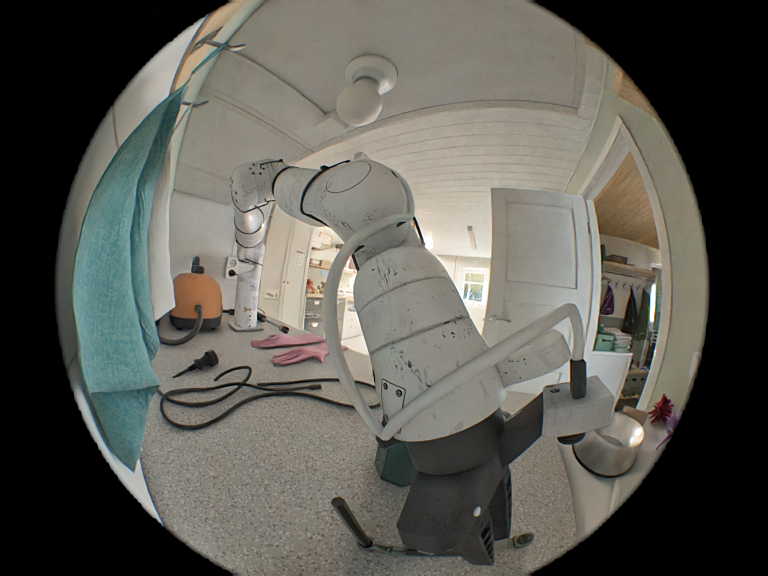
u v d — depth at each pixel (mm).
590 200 817
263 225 449
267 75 151
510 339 54
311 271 3550
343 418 265
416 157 1410
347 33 95
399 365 87
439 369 79
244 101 196
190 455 85
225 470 96
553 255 984
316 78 182
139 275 61
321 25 73
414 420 75
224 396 217
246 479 99
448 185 1769
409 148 1303
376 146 1326
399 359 88
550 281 993
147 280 70
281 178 200
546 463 126
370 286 109
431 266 109
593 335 800
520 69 99
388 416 88
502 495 64
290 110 254
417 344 87
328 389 351
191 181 455
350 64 151
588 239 828
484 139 1003
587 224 852
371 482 143
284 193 192
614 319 1338
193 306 420
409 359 86
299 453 169
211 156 348
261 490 94
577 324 55
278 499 91
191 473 63
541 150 870
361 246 157
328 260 3908
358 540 55
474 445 65
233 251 827
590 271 849
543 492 79
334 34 95
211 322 480
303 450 176
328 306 77
